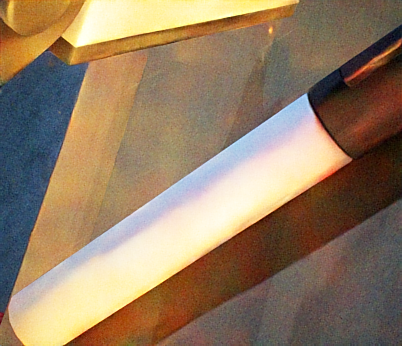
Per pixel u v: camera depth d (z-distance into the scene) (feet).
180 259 0.545
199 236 0.532
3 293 4.649
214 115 0.628
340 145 0.490
